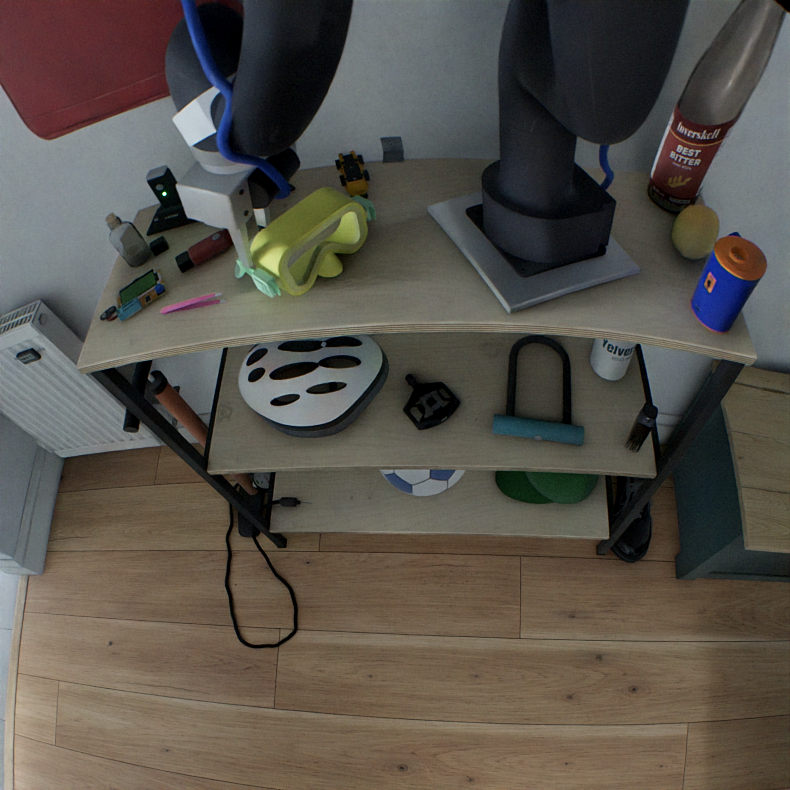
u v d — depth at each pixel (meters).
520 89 0.328
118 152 0.589
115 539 1.600
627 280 0.508
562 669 1.274
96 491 1.654
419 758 1.303
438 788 1.279
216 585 1.498
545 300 0.518
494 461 0.892
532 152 0.383
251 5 0.211
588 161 0.562
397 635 1.373
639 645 1.243
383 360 0.903
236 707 1.420
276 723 1.390
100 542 1.611
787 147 0.491
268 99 0.255
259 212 0.491
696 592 1.231
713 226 0.444
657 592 1.256
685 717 1.179
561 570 1.320
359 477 1.323
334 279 0.578
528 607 1.320
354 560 1.433
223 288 0.610
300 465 0.960
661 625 1.239
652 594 1.258
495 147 0.578
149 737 1.453
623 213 0.527
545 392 0.897
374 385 0.903
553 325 0.515
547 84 0.282
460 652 1.333
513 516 1.230
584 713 1.242
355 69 0.478
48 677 1.562
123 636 1.530
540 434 0.859
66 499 1.678
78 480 1.682
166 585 1.531
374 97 0.518
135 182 0.657
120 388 0.711
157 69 0.383
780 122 0.470
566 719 1.249
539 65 0.281
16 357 0.948
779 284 0.671
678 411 1.177
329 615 1.418
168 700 1.463
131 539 1.587
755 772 1.095
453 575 1.374
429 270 0.556
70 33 0.357
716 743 1.144
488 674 1.309
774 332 0.780
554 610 1.305
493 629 1.328
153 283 0.628
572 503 1.206
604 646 1.262
